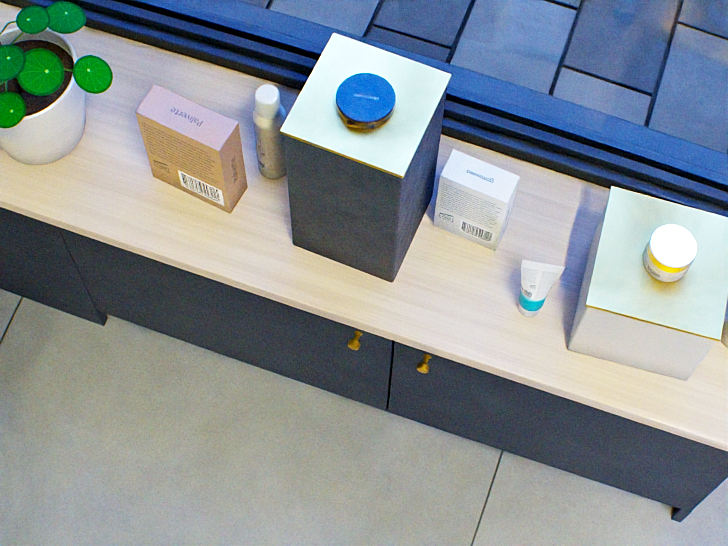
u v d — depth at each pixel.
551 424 1.756
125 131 1.677
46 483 1.921
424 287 1.614
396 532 1.939
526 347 1.590
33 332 2.026
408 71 1.395
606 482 1.911
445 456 1.998
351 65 1.392
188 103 1.505
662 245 1.437
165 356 2.029
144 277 1.759
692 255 1.434
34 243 1.789
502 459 2.004
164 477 1.943
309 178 1.428
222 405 2.002
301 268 1.611
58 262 1.829
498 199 1.517
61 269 1.853
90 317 2.023
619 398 1.571
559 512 1.974
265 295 1.608
